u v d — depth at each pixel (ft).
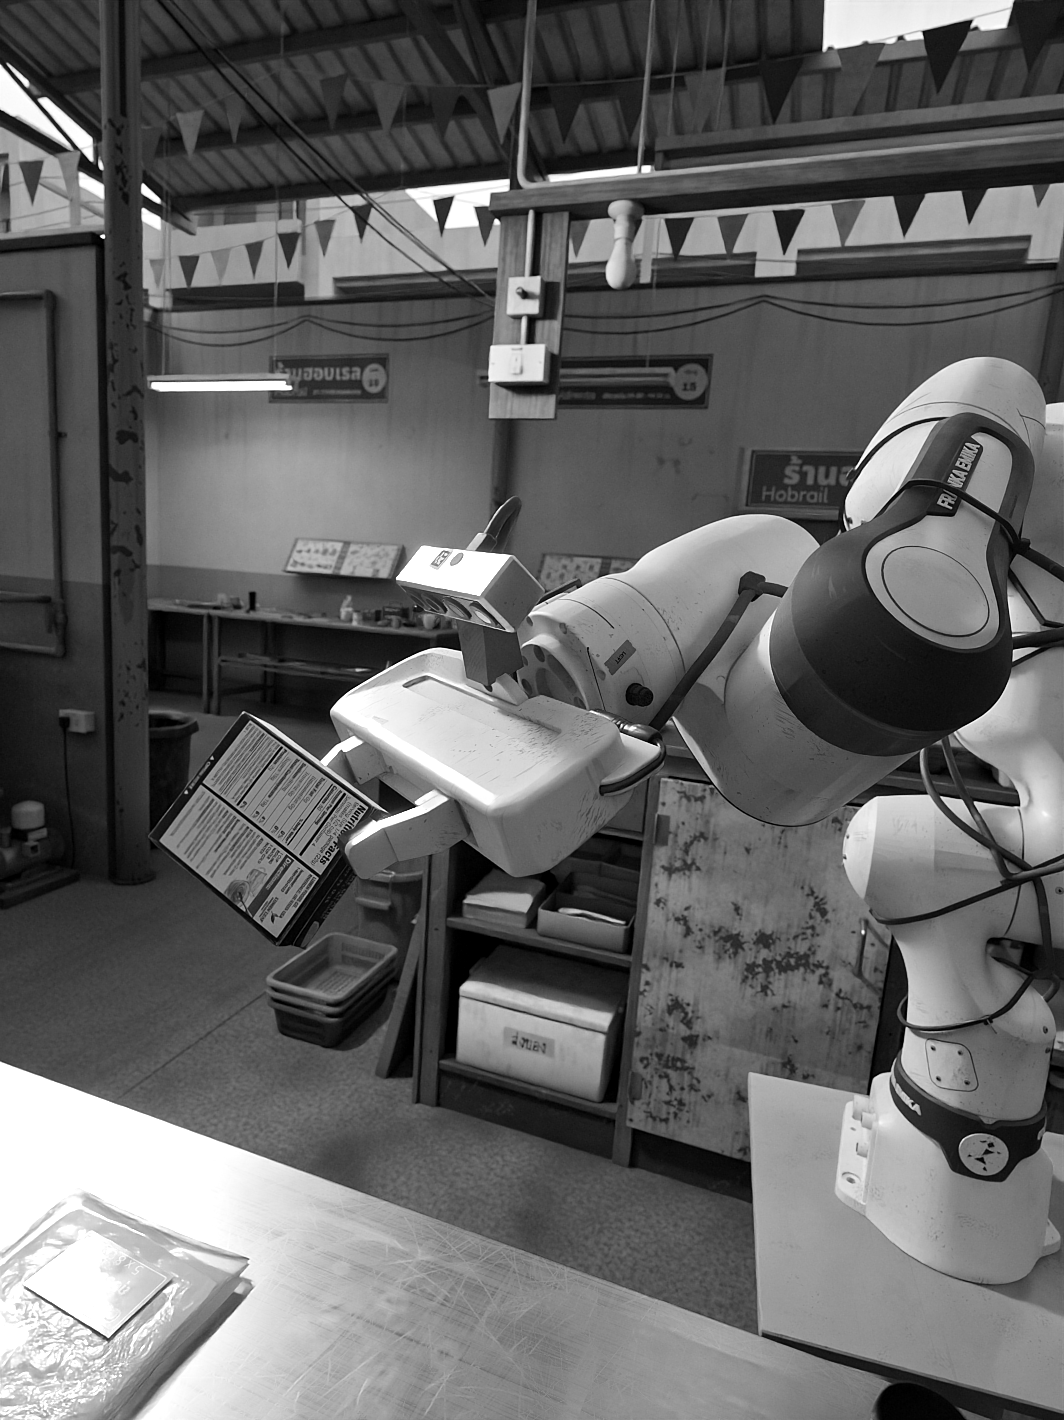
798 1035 5.011
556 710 1.192
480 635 1.247
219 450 22.035
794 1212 2.369
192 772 14.840
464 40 16.250
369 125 18.551
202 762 15.598
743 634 1.411
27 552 9.496
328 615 21.333
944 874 2.103
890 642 1.050
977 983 2.117
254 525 21.989
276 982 6.715
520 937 5.634
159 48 17.535
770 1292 2.092
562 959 6.448
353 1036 6.920
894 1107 2.365
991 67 15.236
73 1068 6.234
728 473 17.654
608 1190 5.377
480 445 19.488
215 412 21.908
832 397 16.752
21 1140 1.912
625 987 6.076
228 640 22.817
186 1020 6.980
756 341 17.095
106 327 8.706
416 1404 1.373
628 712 1.306
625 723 1.188
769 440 17.279
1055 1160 2.675
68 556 9.291
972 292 15.669
